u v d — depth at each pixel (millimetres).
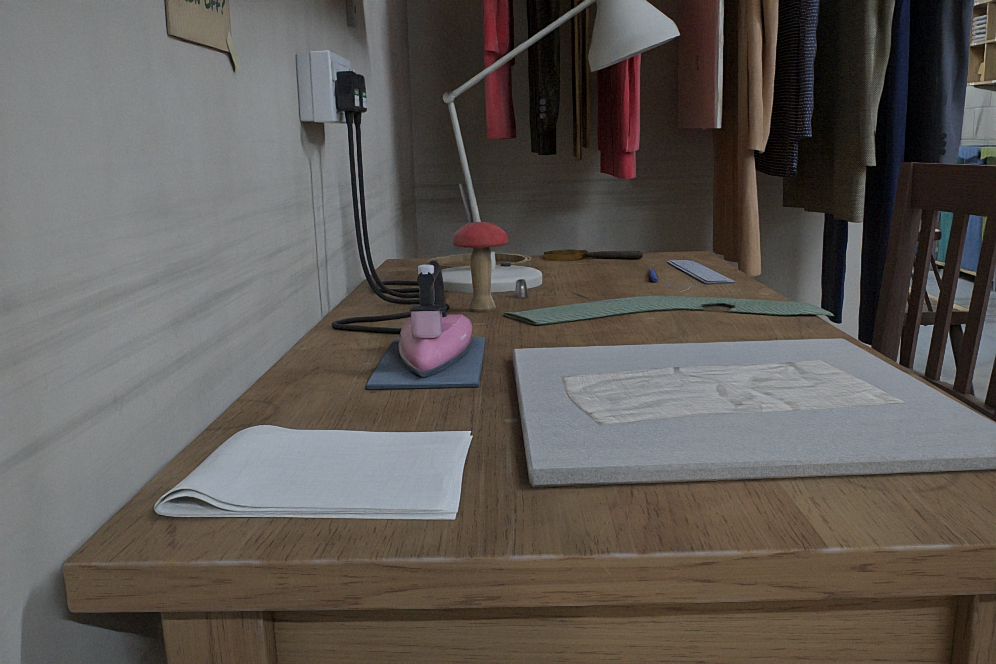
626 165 1813
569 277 1424
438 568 479
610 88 1980
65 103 539
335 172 1353
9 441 472
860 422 641
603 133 2201
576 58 1897
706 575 478
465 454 627
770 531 498
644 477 569
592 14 2312
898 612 541
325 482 576
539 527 512
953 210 1448
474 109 2364
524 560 477
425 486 563
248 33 921
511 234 2430
